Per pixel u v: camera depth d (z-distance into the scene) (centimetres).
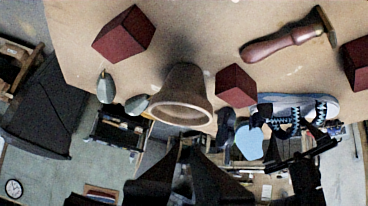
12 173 119.6
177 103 20.5
